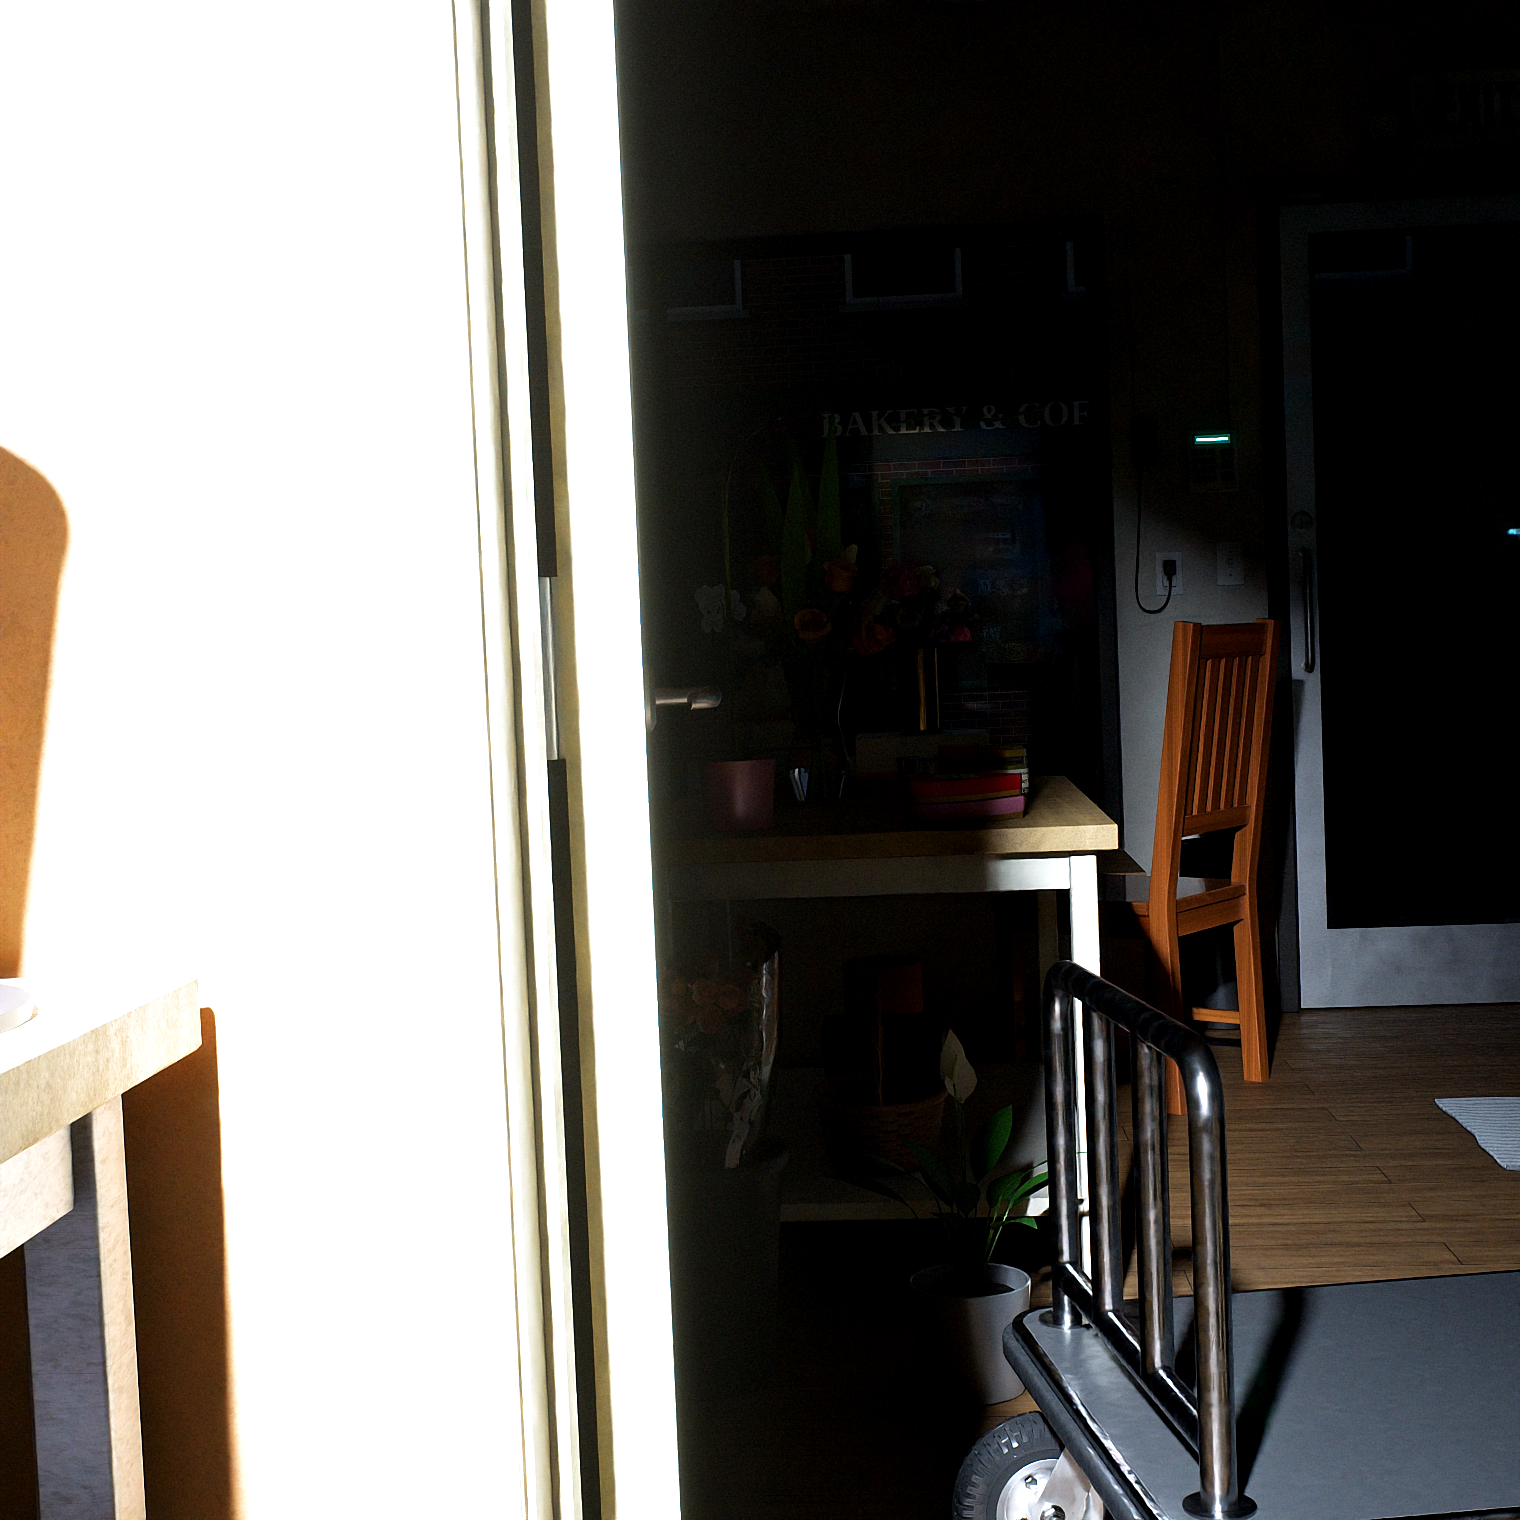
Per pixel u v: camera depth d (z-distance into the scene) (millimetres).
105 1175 1016
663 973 3033
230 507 1074
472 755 1056
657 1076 1213
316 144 1044
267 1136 1091
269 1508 1102
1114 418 5762
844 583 3655
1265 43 5678
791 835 3227
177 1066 1092
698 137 5797
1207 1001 5607
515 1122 1081
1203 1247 1845
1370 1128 4464
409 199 1043
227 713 1080
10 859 1092
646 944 1208
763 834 3261
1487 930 5772
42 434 1078
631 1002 1210
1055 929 4234
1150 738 5804
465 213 1056
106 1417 1013
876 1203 3280
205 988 1089
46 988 1034
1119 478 5770
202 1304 1099
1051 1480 2328
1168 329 5739
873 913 5358
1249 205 5705
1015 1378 2976
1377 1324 2335
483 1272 1071
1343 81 5670
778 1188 3069
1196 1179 1845
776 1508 2641
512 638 1112
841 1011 5378
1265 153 5695
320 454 1053
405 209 1043
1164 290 5733
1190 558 5769
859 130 5766
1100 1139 2191
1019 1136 3662
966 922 5343
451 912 1062
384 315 1047
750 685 4104
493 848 1073
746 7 5695
